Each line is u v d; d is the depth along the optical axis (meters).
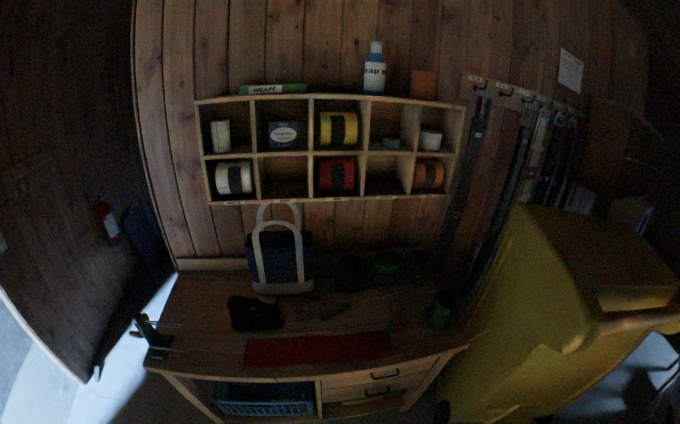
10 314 0.865
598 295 0.436
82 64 1.054
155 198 0.879
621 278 0.422
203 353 0.681
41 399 0.498
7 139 0.499
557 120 0.948
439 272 1.247
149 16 0.561
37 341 0.597
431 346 0.764
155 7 0.551
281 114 0.824
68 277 1.038
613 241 0.593
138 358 1.248
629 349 0.462
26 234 0.687
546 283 0.575
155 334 0.652
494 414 0.825
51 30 0.607
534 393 0.711
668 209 1.579
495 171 1.089
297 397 1.134
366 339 0.801
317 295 0.986
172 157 0.828
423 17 0.733
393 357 0.733
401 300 0.970
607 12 0.683
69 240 1.104
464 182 1.008
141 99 0.697
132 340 1.364
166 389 1.114
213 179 0.803
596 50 0.824
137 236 2.018
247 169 0.787
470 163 0.969
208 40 0.665
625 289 0.396
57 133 0.951
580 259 0.528
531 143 0.986
